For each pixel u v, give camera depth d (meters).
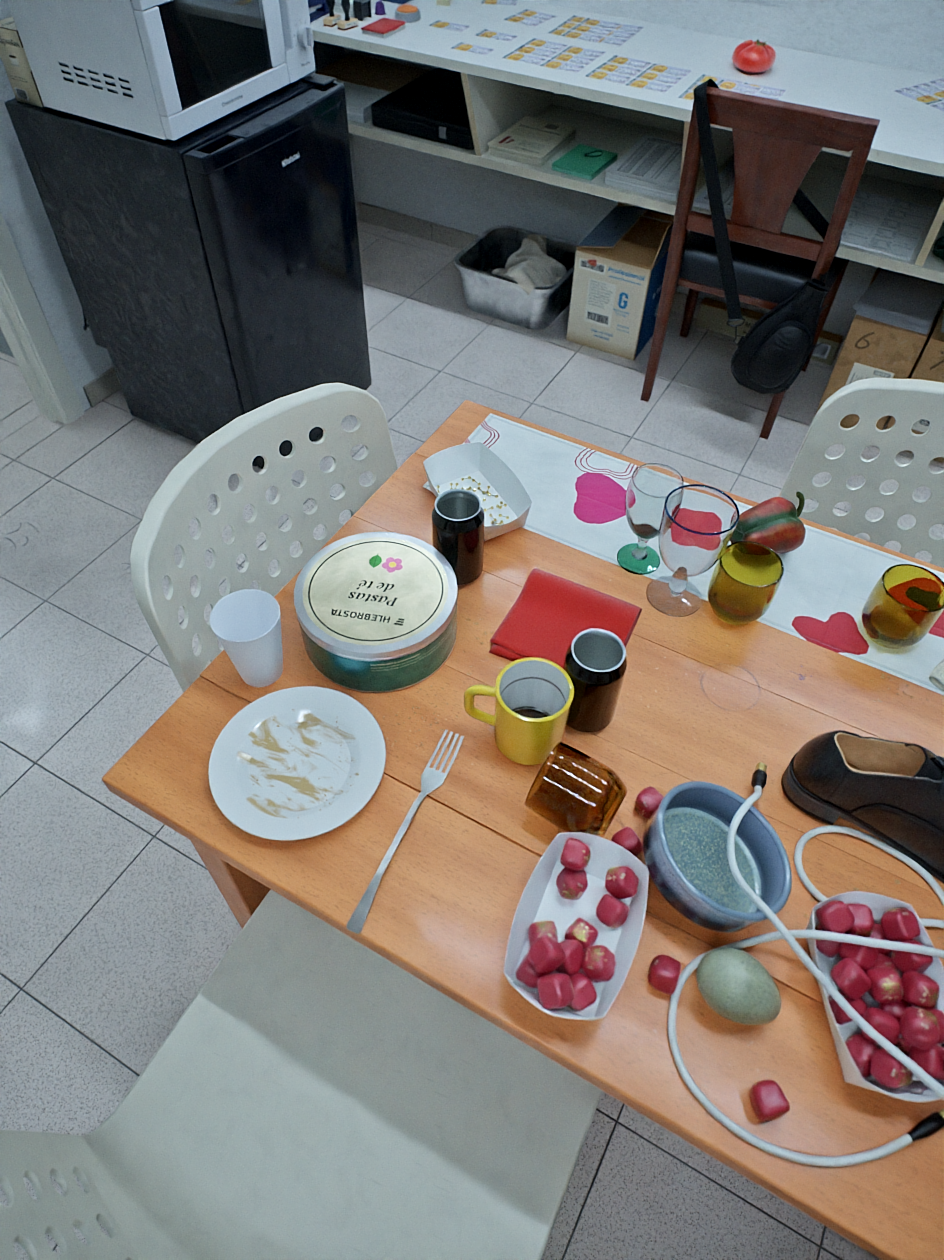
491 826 0.865
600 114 2.589
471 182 2.968
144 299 2.034
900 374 2.307
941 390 1.177
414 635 0.924
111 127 1.732
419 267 3.081
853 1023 0.749
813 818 0.877
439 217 3.130
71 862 1.604
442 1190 0.909
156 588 0.960
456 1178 0.916
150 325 2.093
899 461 2.411
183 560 1.037
